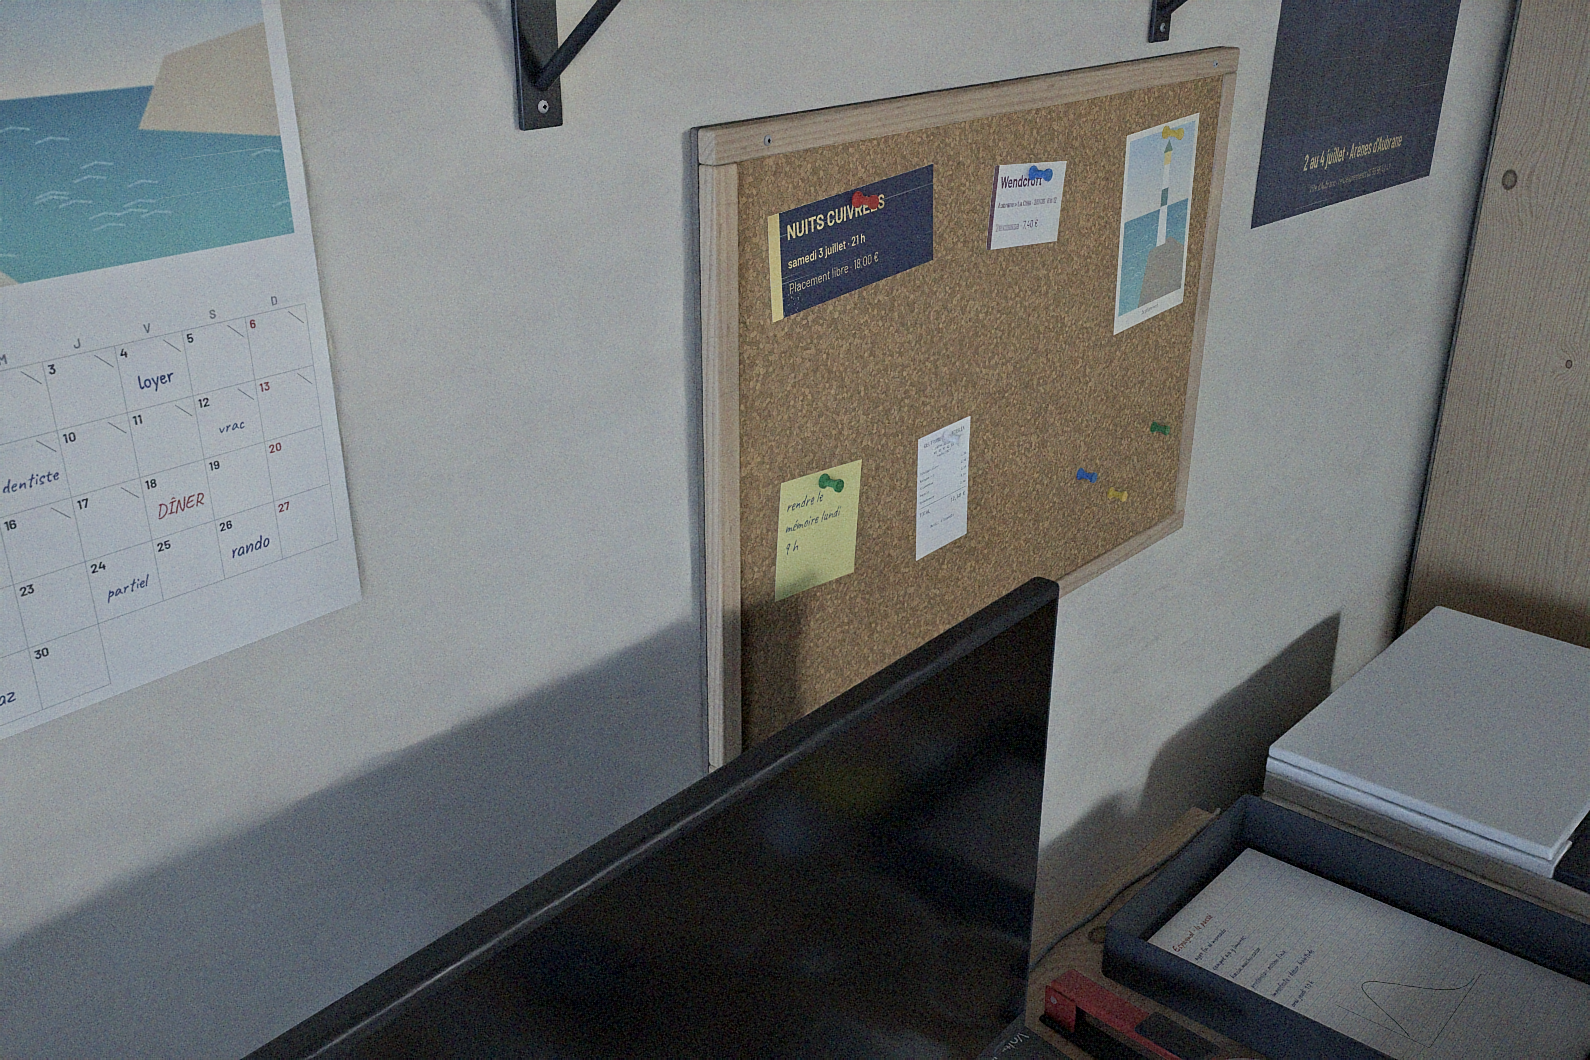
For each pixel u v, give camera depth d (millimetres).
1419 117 1541
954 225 972
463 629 775
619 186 775
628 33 753
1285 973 1213
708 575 893
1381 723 1466
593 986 640
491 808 824
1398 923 1273
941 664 800
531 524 791
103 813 653
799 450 915
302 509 684
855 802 768
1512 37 1648
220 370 637
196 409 634
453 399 732
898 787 798
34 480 592
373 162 666
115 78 575
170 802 675
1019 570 1153
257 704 695
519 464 774
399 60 663
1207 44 1185
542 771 846
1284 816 1356
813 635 976
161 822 675
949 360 1009
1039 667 890
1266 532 1538
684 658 911
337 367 679
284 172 635
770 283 855
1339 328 1538
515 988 602
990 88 958
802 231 864
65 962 658
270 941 737
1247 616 1560
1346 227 1482
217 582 662
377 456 708
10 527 590
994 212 1001
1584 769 1394
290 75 627
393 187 677
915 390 989
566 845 877
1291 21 1278
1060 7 1024
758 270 845
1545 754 1417
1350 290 1532
